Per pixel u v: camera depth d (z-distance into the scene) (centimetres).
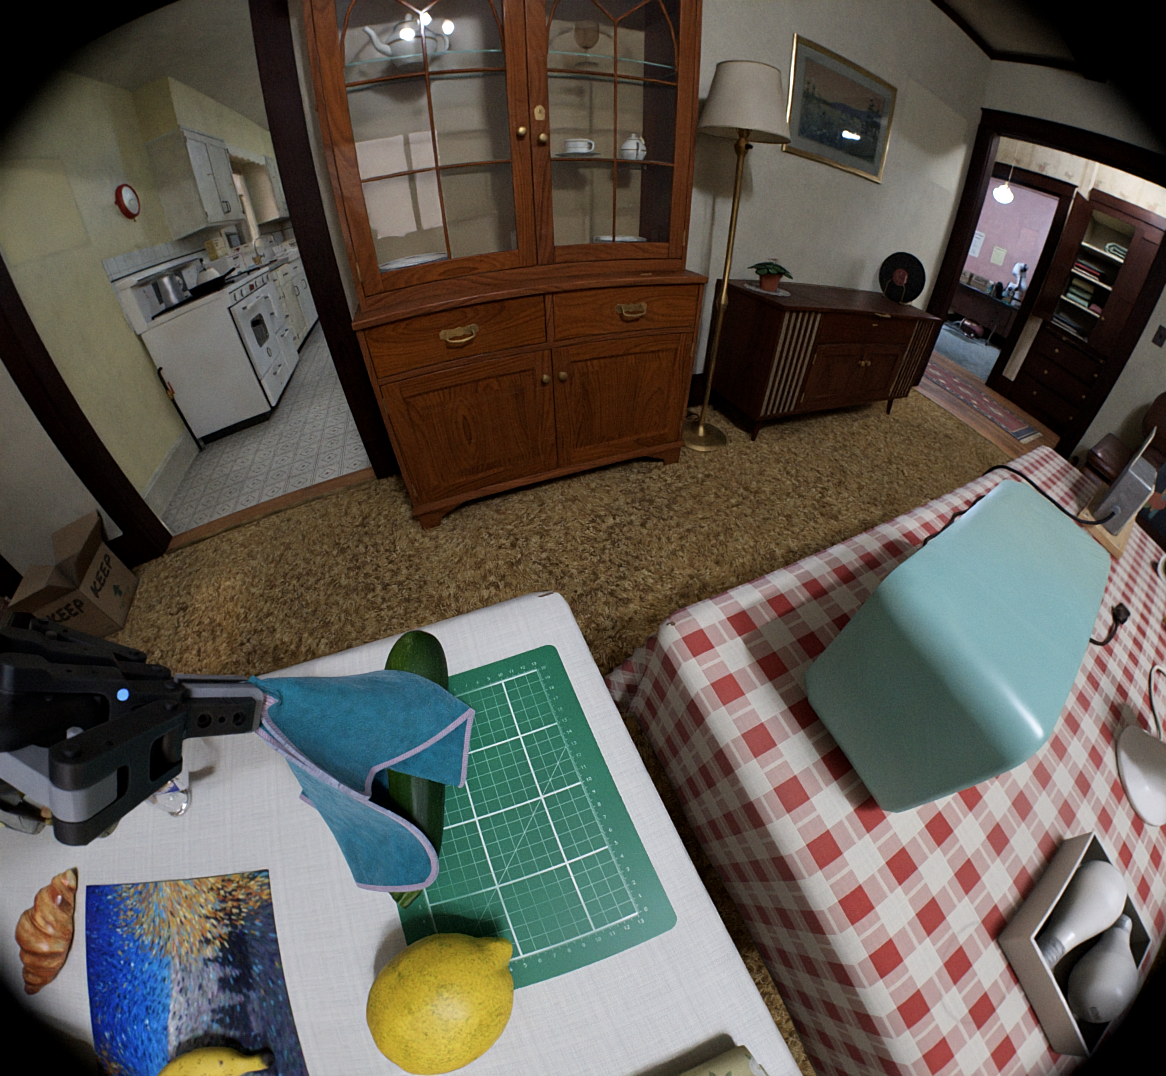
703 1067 12.8
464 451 135.6
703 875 76.3
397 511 160.5
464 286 105.0
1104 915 9.7
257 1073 10.6
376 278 93.5
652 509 157.7
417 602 129.7
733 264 160.7
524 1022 16.4
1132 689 24.9
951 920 17.1
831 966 19.2
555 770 28.0
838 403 187.7
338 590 133.2
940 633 17.1
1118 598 34.3
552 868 23.3
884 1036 13.3
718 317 147.3
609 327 122.0
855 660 22.7
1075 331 192.0
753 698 31.5
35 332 67.6
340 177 70.6
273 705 15.7
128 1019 9.6
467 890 22.1
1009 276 370.2
